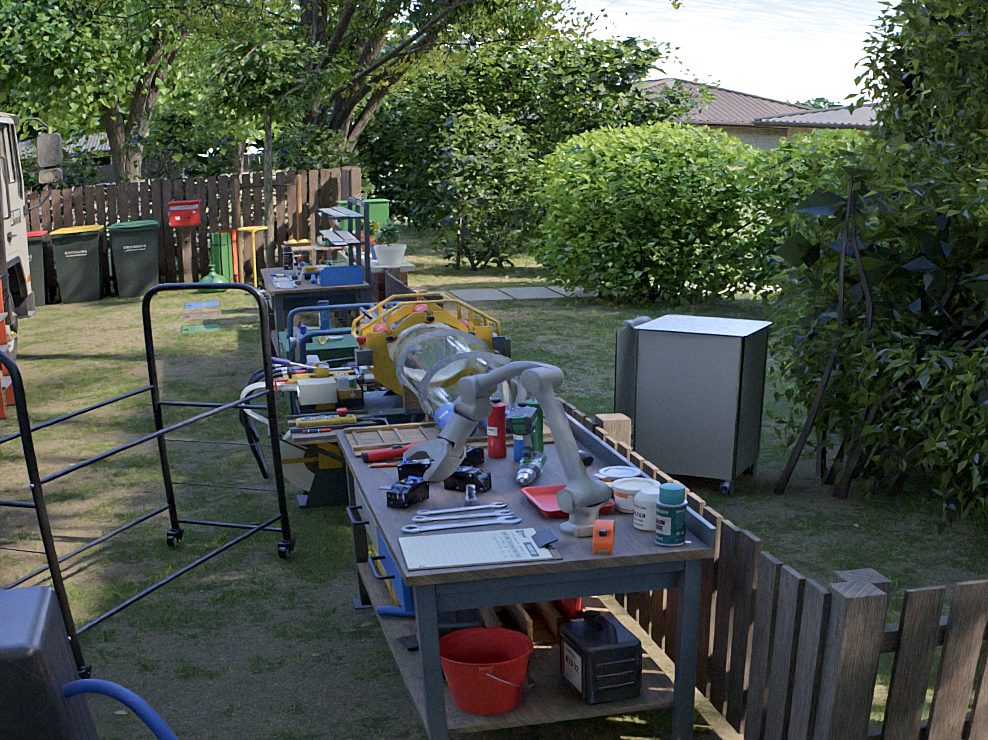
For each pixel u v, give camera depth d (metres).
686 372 4.923
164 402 4.091
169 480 4.277
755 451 5.396
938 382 4.575
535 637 3.325
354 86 13.483
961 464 4.339
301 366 4.559
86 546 3.893
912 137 5.596
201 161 12.349
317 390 4.505
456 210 11.703
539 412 3.356
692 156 9.396
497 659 3.019
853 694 2.648
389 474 3.211
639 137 9.426
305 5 12.690
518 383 3.984
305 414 4.441
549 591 2.735
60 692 0.997
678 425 5.065
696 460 5.132
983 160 4.618
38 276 10.651
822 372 5.301
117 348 8.376
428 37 12.237
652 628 3.654
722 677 3.184
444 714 2.773
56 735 0.986
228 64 9.904
